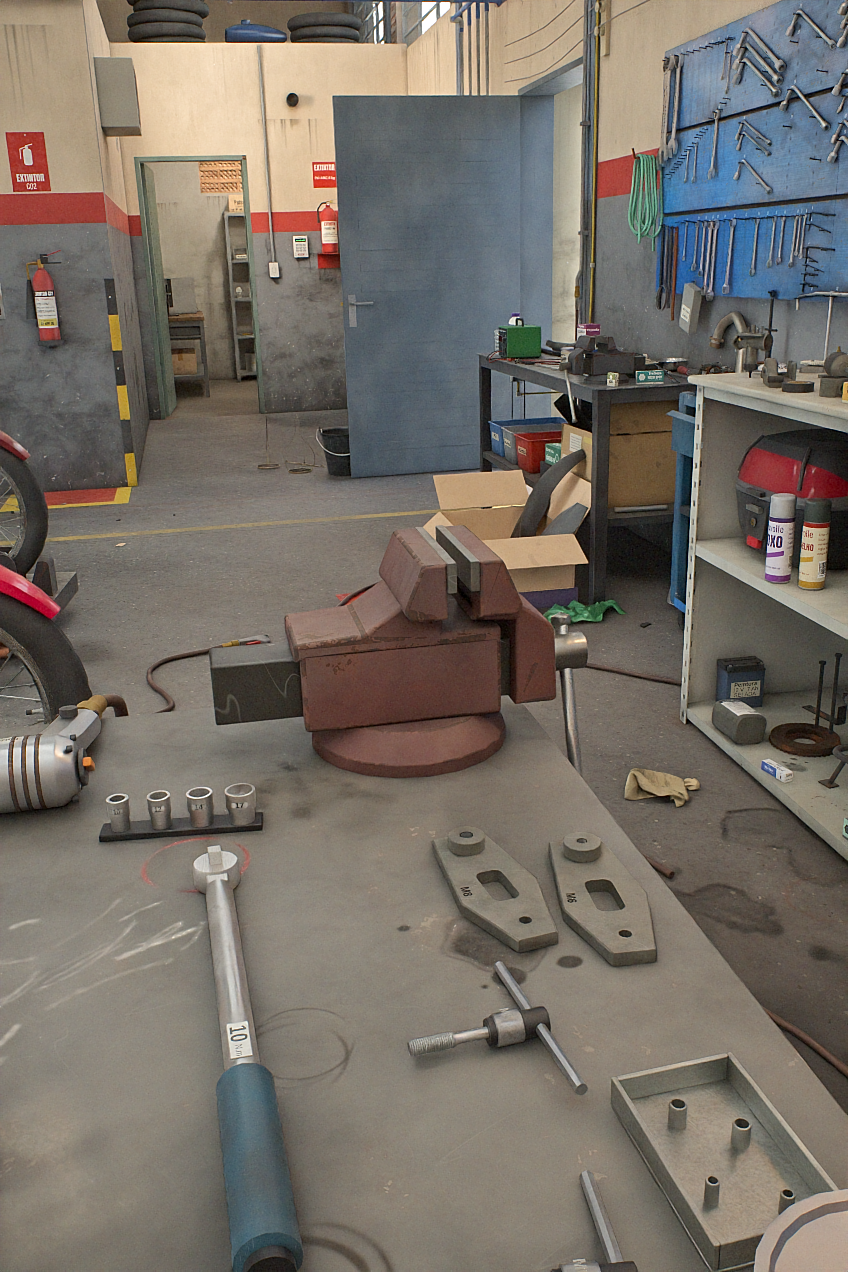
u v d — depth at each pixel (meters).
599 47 5.105
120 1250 0.511
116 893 0.803
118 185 8.024
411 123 6.197
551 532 4.177
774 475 2.655
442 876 0.811
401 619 0.963
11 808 0.909
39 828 0.900
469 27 6.927
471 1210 0.526
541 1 5.820
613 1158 0.554
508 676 1.026
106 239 6.279
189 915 0.773
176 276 12.348
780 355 3.802
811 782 2.641
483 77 7.000
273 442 8.216
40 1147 0.573
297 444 8.091
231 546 5.229
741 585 3.045
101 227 6.254
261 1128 0.538
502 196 6.436
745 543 2.928
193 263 12.340
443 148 6.278
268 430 8.812
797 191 3.502
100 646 3.904
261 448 7.967
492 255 6.528
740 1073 0.585
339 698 0.975
